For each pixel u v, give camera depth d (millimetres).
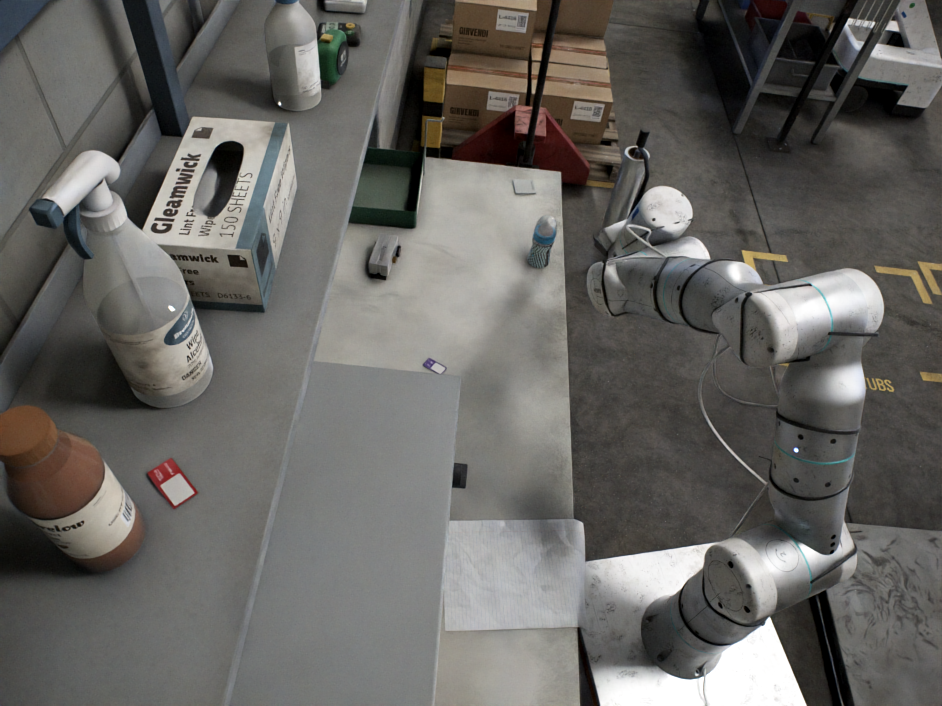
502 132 3193
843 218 3465
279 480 660
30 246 752
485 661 1176
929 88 3916
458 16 3291
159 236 706
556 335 1640
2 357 670
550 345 1620
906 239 3407
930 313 3093
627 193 2932
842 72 3980
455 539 1306
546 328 1651
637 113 3890
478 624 1212
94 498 513
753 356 847
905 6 3715
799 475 921
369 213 1789
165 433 679
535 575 1275
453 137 3396
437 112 2540
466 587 1251
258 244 732
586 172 3340
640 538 2304
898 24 3938
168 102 924
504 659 1180
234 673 559
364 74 1106
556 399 1526
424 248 1784
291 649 734
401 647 745
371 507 842
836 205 3526
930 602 2148
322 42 1028
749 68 3726
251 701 699
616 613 1318
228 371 731
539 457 1432
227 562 606
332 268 836
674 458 2507
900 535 2286
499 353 1592
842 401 858
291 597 767
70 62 788
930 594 2164
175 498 637
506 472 1404
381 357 1557
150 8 826
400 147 3508
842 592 2146
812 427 878
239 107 1023
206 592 589
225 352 746
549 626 1219
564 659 1188
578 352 2776
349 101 1056
